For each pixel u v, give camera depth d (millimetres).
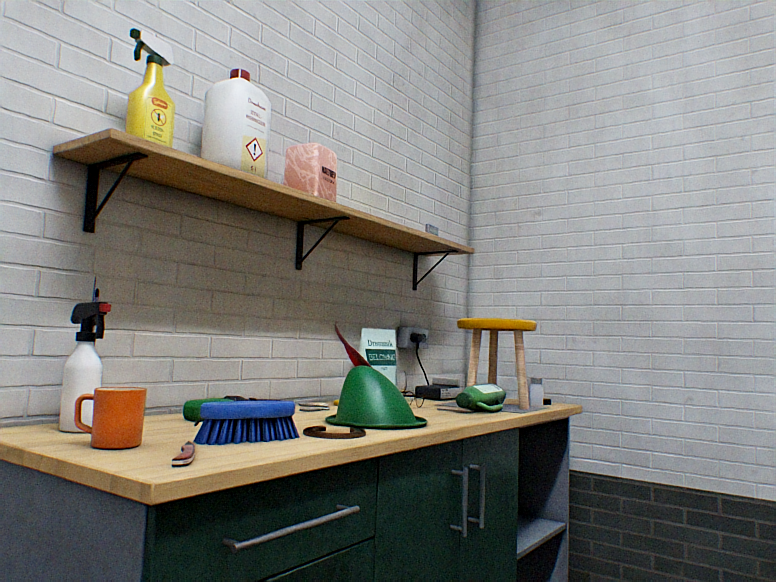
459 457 1478
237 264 1677
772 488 2042
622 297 2380
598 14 2546
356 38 2137
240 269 1686
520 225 2658
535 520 2169
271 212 1754
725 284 2179
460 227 2735
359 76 2147
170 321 1500
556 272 2544
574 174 2539
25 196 1232
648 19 2426
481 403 1773
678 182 2302
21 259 1224
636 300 2349
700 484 2165
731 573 2086
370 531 1182
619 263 2399
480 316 2728
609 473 2345
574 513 2407
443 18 2646
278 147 1815
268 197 1572
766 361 2085
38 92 1257
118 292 1391
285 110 1842
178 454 969
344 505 1119
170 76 1515
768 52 2172
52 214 1275
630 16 2468
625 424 2329
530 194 2645
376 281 2205
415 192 2433
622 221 2408
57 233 1282
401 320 2332
